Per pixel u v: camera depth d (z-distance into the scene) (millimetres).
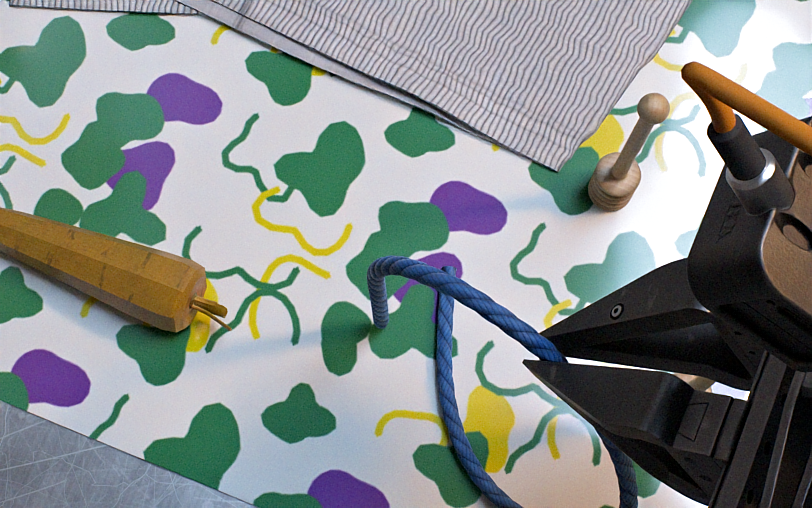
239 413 588
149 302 571
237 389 591
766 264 287
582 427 586
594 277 604
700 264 304
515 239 609
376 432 586
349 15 631
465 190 615
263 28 631
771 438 376
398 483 580
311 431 586
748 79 629
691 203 613
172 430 586
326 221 611
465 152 619
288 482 580
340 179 616
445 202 613
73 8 635
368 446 584
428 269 454
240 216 611
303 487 580
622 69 627
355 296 602
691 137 621
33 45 633
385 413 588
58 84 628
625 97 626
